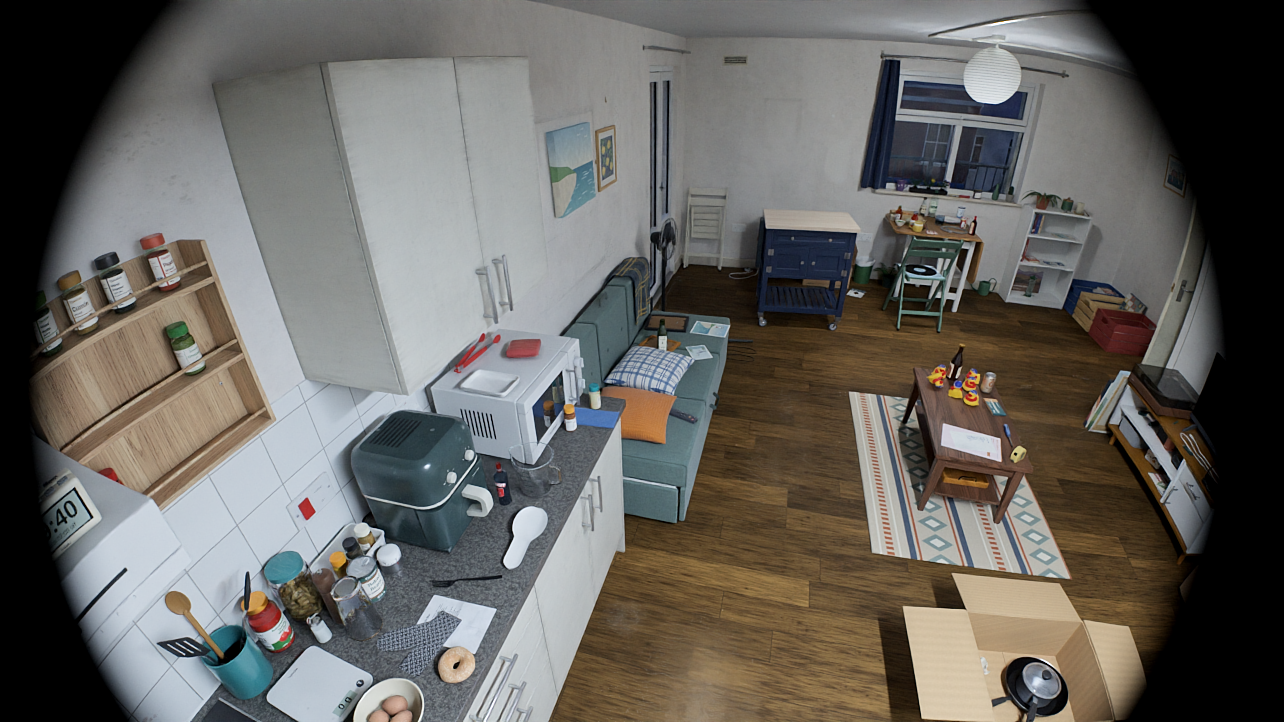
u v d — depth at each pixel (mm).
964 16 2169
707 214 5692
